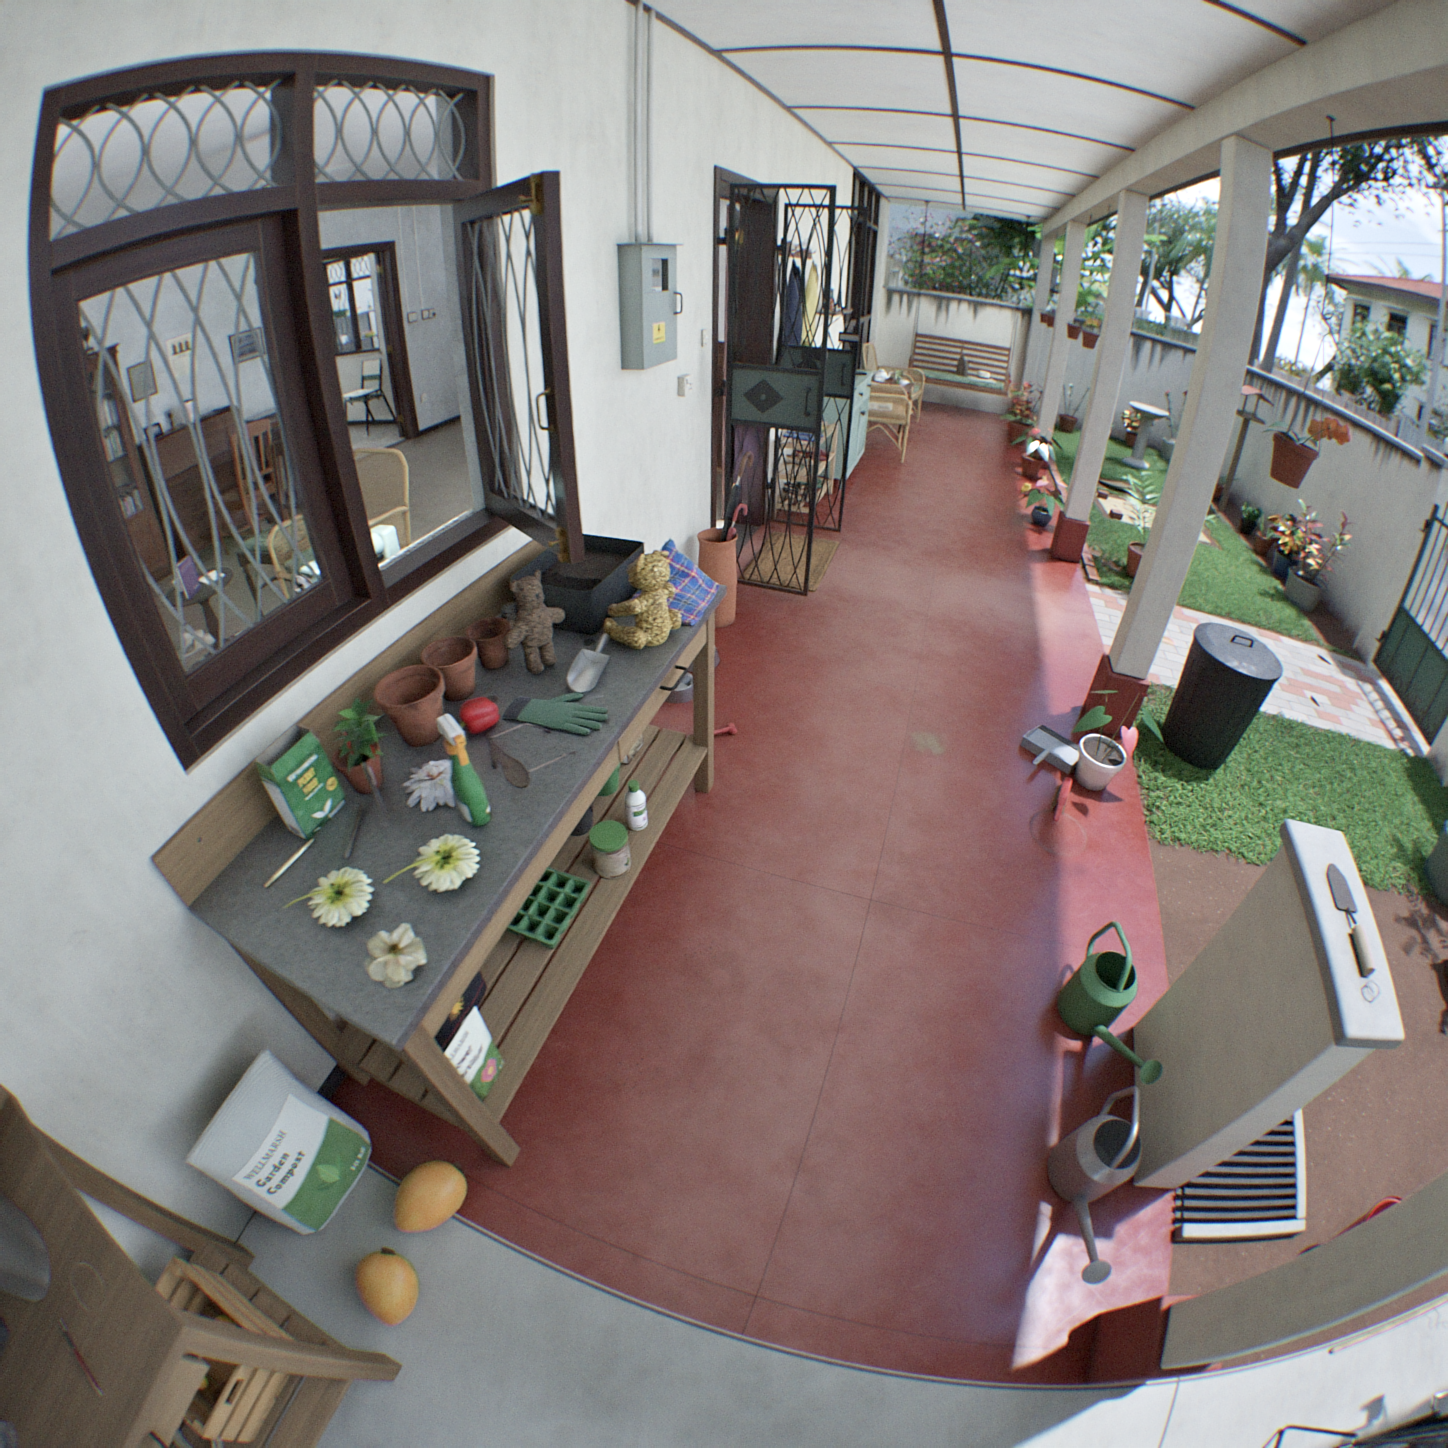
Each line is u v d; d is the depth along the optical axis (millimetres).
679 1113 1482
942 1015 1695
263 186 2304
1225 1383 695
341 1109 1395
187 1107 960
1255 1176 1166
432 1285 1077
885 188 5858
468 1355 953
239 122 1829
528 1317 1051
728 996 1756
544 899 1713
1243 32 672
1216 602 3821
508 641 1466
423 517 4631
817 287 4104
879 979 1796
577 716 1433
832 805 2356
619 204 1811
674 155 2018
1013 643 3282
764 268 3388
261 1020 1185
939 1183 1321
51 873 692
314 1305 962
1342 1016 739
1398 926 1721
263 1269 996
